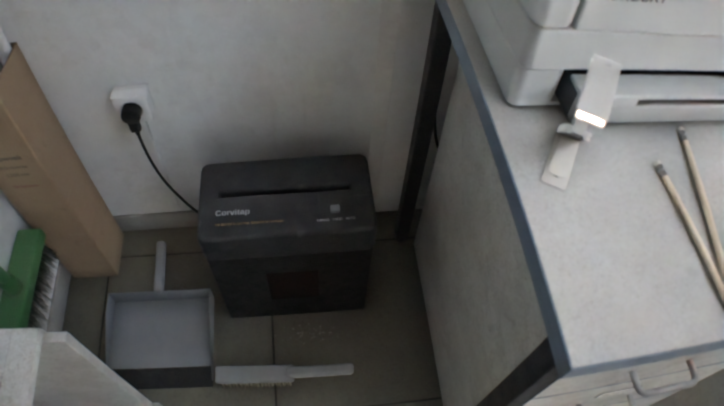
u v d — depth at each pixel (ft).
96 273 3.963
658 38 1.468
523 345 2.069
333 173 3.163
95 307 3.866
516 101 1.672
